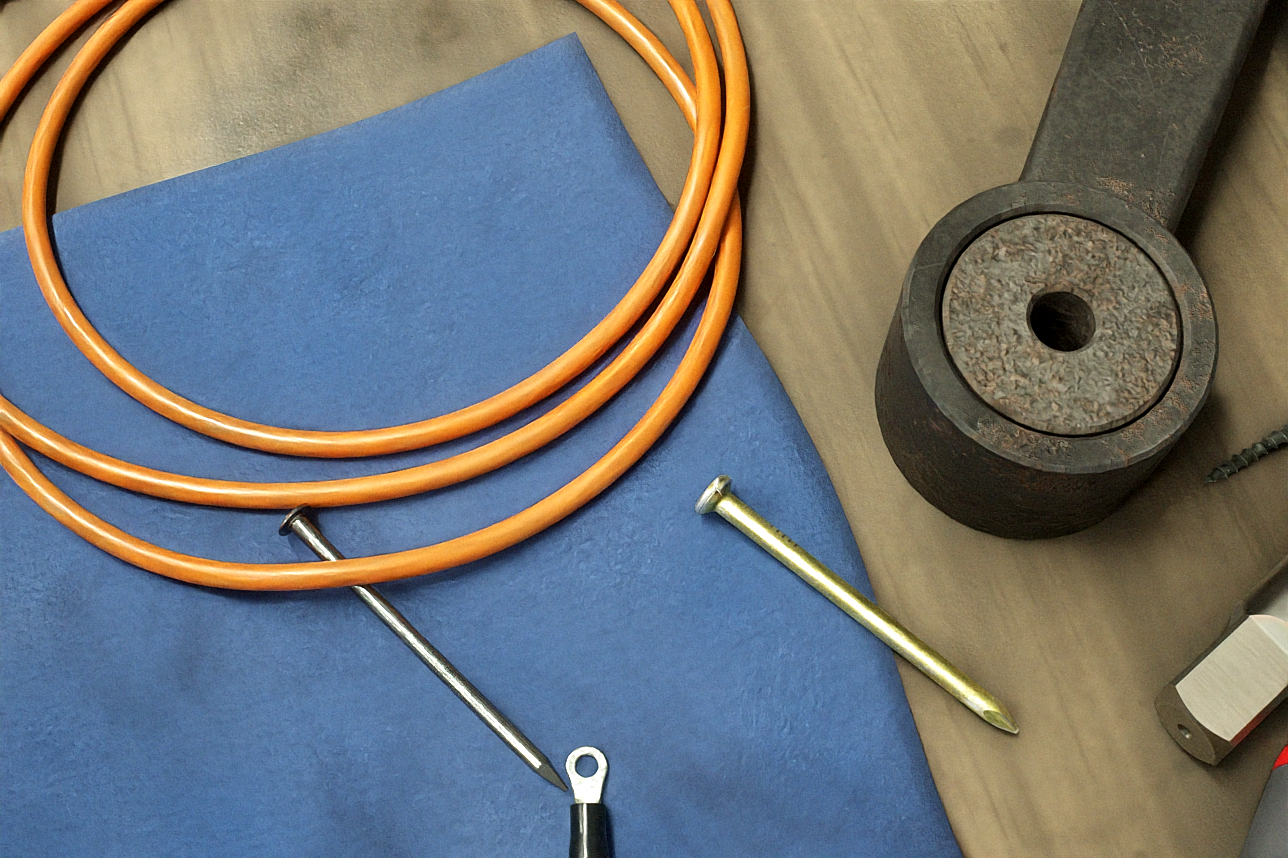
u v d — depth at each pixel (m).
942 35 0.387
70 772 0.322
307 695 0.329
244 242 0.363
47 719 0.326
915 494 0.347
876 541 0.343
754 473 0.345
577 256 0.363
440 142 0.373
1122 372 0.313
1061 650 0.335
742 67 0.375
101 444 0.347
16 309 0.357
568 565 0.339
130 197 0.367
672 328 0.352
